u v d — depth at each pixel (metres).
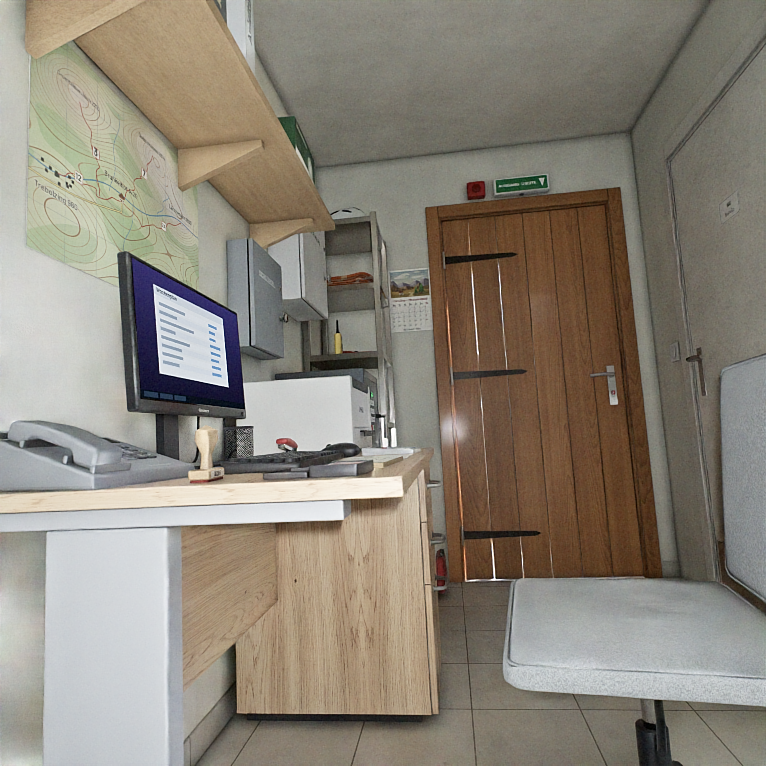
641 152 2.779
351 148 2.931
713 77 2.036
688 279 2.351
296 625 1.492
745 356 1.946
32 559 0.855
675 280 2.445
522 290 2.900
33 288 0.896
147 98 1.219
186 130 1.351
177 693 0.696
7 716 0.789
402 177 3.054
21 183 0.885
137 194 1.226
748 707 1.427
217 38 1.051
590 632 0.809
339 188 3.094
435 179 3.028
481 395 2.869
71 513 0.712
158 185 1.322
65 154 0.993
